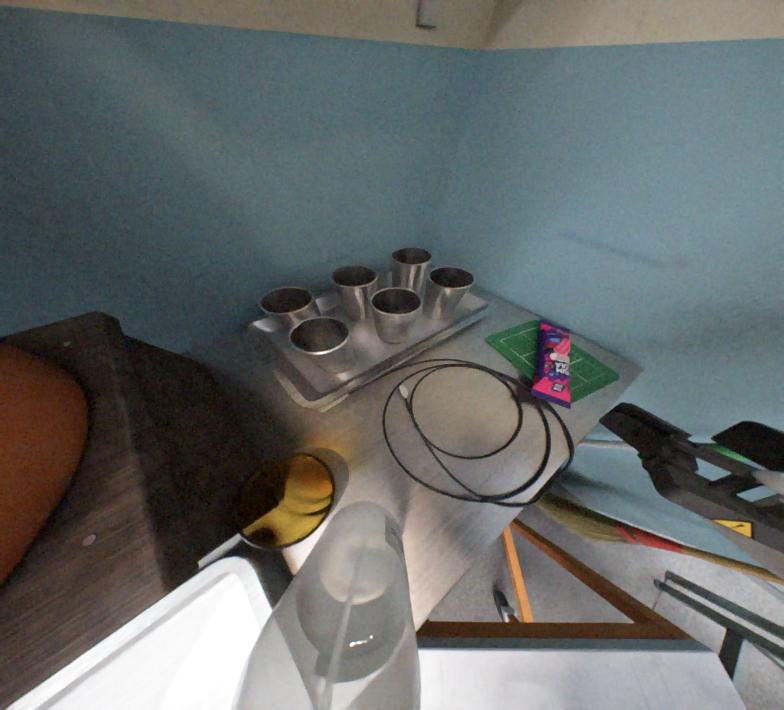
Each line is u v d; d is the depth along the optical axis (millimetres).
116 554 92
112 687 142
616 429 144
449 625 262
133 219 183
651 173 202
